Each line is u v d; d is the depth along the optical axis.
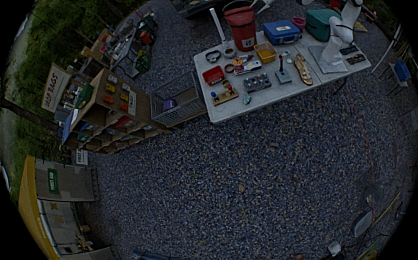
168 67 2.406
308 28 0.822
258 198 1.300
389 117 0.704
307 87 0.766
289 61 0.851
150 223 1.607
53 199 0.904
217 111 0.946
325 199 0.988
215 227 1.332
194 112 1.530
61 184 1.295
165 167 1.776
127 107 1.103
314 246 0.785
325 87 1.339
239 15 0.718
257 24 2.030
